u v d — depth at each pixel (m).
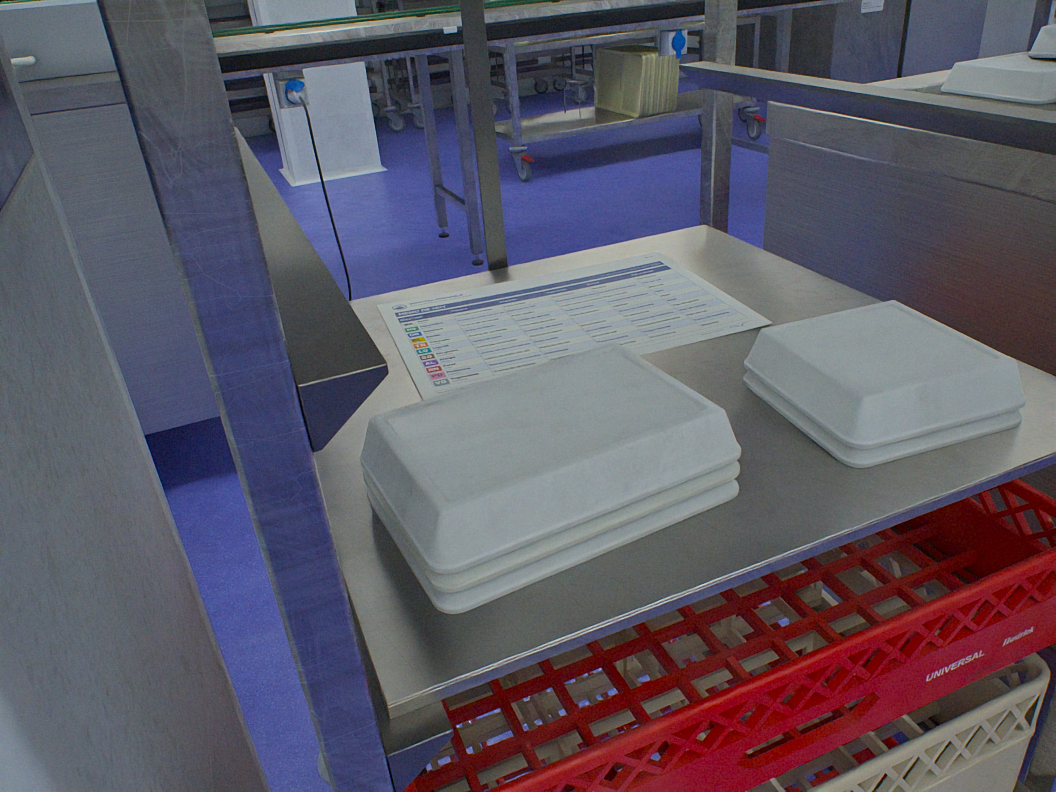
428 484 0.411
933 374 0.500
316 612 0.302
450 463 0.429
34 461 0.293
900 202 0.863
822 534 0.440
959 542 0.682
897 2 4.387
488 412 0.473
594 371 0.509
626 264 0.826
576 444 0.436
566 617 0.400
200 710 0.509
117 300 1.739
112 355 0.537
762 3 3.203
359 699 0.328
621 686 0.575
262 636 1.516
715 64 0.835
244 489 0.270
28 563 0.255
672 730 0.454
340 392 0.269
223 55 2.524
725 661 0.591
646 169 4.375
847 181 0.924
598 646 0.609
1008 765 0.658
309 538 0.287
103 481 0.406
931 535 0.701
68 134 1.579
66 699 0.255
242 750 0.665
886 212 0.884
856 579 0.822
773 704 0.484
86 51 1.697
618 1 2.984
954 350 0.525
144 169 1.657
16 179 0.400
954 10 4.667
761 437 0.529
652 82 4.413
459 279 0.827
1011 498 0.627
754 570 0.424
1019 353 0.778
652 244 0.878
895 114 0.628
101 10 0.201
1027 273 0.750
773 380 0.554
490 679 0.380
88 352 0.466
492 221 0.833
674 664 0.588
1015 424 0.515
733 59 0.850
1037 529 0.811
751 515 0.459
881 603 0.718
